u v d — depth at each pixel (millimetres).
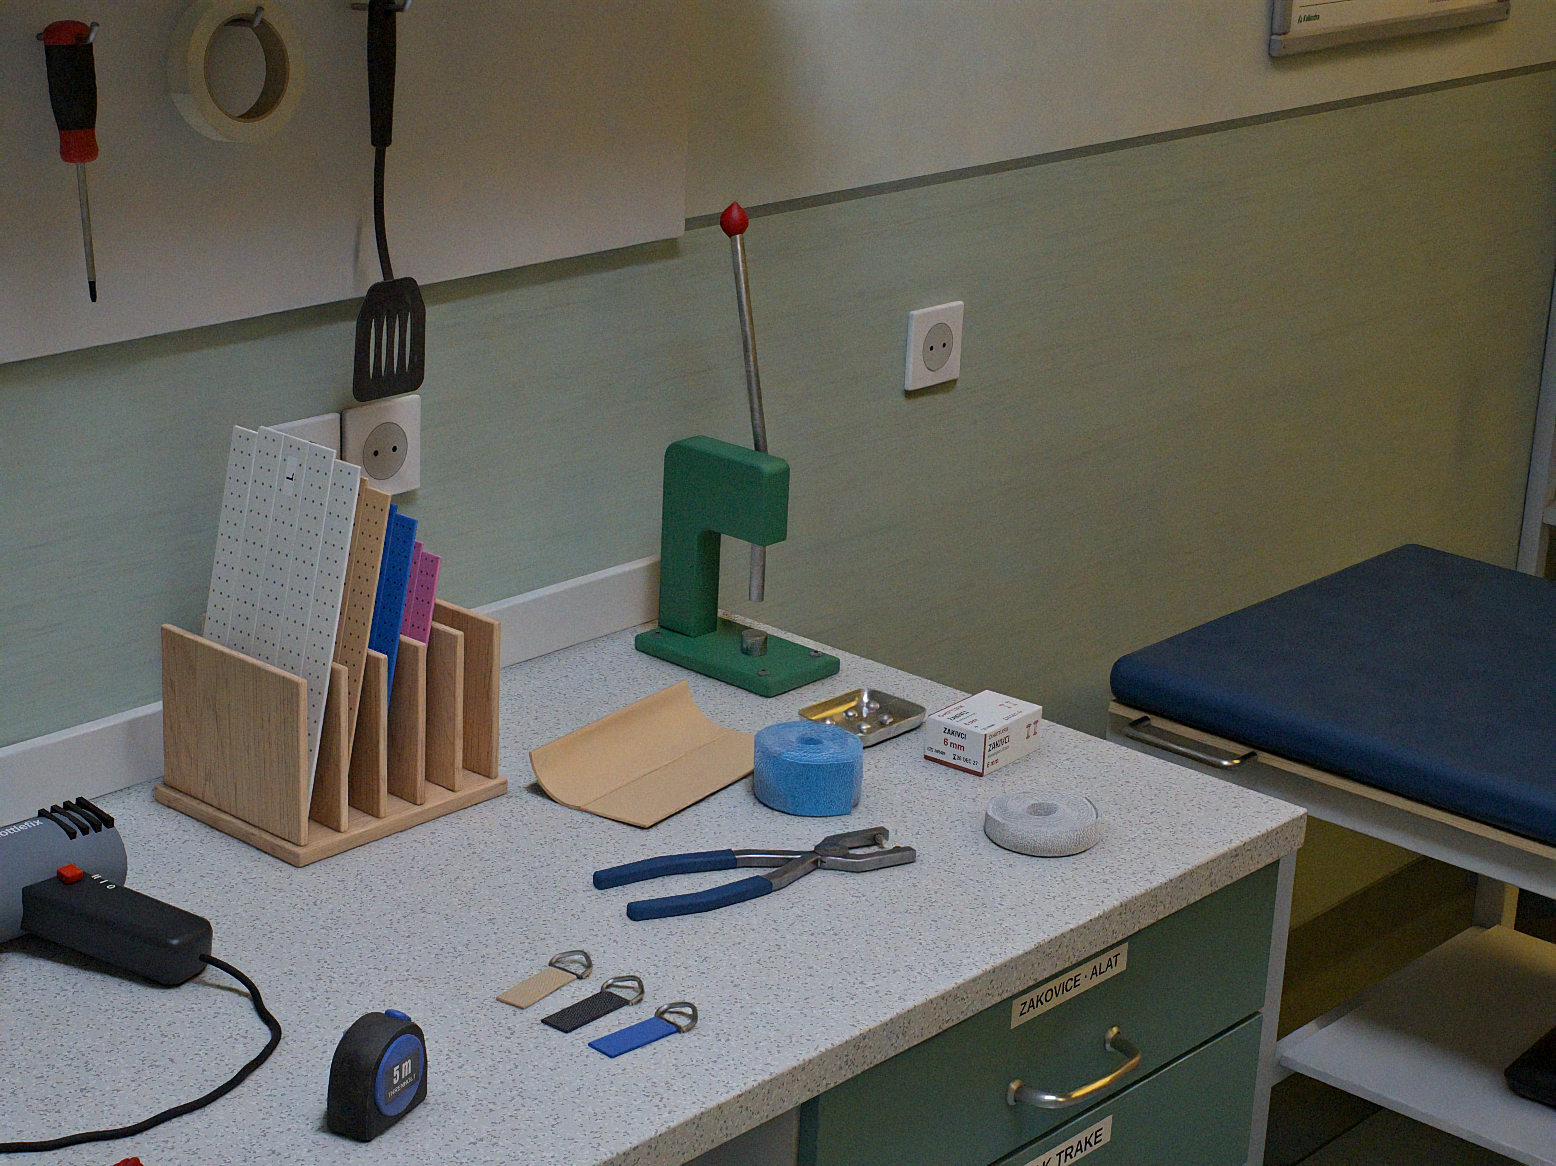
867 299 3019
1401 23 3647
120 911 2103
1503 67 3902
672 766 2512
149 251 2309
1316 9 3512
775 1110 2026
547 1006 2093
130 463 2367
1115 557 3487
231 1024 2046
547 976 2131
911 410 3120
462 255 2560
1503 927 3736
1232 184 3479
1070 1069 2347
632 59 2657
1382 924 4245
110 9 2227
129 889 2134
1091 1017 2352
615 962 2164
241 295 2388
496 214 2578
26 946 2145
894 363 3079
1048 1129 2345
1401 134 3745
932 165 3046
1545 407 4207
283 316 2448
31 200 2216
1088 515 3422
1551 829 3002
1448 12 3731
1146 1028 2422
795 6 2829
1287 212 3586
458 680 2380
